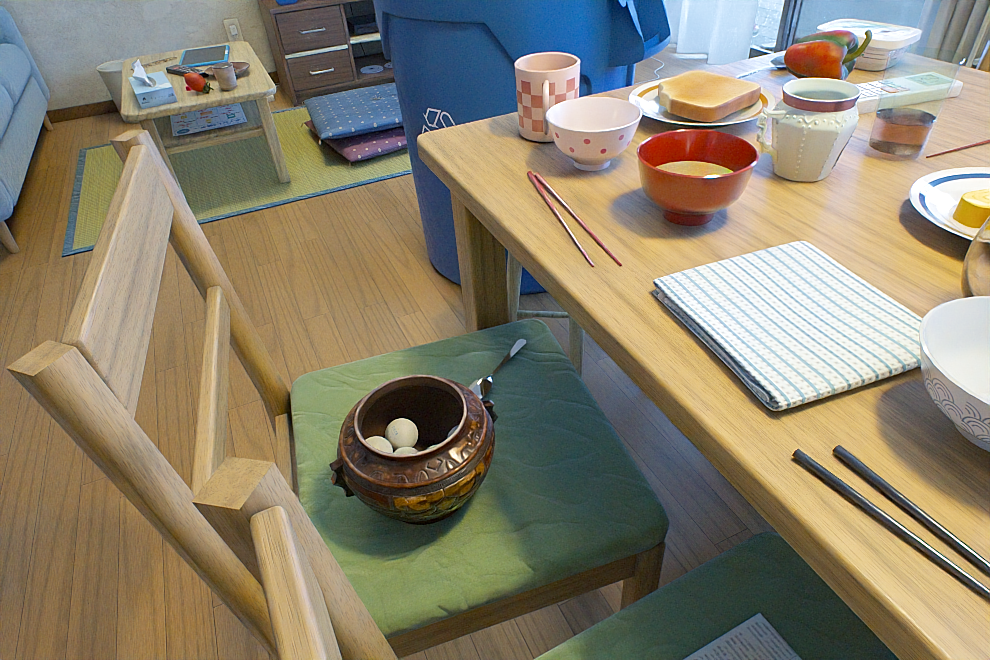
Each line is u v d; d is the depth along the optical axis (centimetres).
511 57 133.3
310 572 29.1
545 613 104.7
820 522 36.2
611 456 74.5
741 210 65.0
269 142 232.9
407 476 60.8
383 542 67.2
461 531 67.7
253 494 27.8
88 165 268.6
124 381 42.8
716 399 44.2
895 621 32.1
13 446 142.3
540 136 81.1
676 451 129.8
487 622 68.2
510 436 77.9
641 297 54.2
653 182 59.9
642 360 48.0
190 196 238.9
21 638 107.1
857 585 33.8
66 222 228.6
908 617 31.8
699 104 79.1
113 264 46.2
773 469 39.3
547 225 65.0
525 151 80.2
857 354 45.0
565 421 79.3
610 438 76.6
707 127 81.1
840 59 85.7
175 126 232.0
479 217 71.7
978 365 42.5
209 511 28.0
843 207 64.2
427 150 82.9
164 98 210.6
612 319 52.0
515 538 66.6
